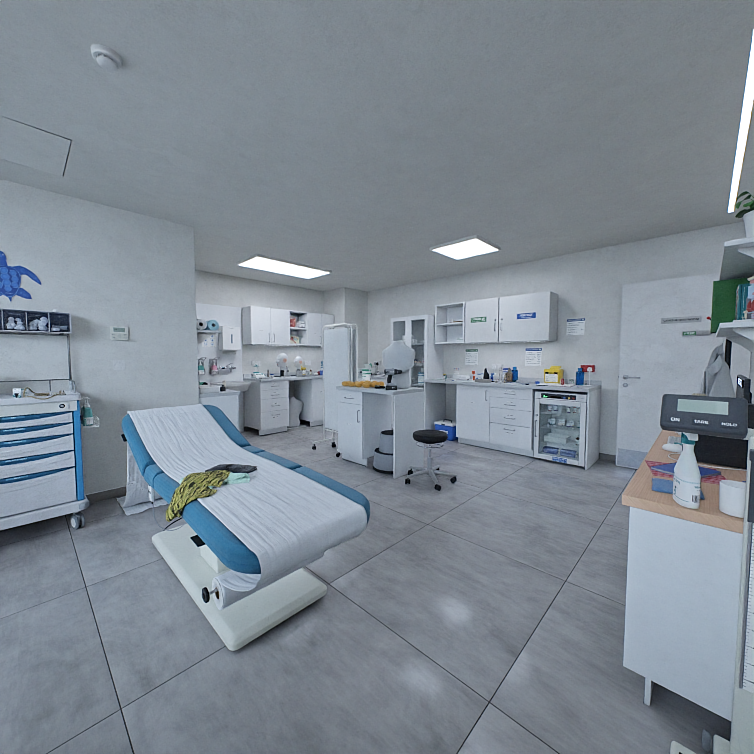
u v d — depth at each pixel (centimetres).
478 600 176.1
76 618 164.2
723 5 126.6
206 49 144.5
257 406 539.1
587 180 252.1
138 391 315.1
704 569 111.2
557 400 394.4
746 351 320.1
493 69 154.6
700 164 231.4
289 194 273.5
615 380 404.1
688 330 346.1
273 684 131.1
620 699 125.3
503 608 170.5
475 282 521.9
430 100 173.3
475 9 127.9
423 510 279.0
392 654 144.2
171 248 329.8
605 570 200.7
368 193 271.9
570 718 118.7
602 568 202.6
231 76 158.4
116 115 184.0
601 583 189.2
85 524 256.2
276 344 575.3
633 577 124.4
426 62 150.9
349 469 380.4
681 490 115.8
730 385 240.9
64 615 166.2
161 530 247.2
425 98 171.9
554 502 294.1
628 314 378.1
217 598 138.6
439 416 556.1
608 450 411.8
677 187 262.8
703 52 146.2
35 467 231.9
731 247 154.3
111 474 303.1
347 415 398.7
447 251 411.2
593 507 284.4
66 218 275.7
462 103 175.3
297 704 123.5
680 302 349.2
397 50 145.0
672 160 226.6
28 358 263.3
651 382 367.4
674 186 261.2
